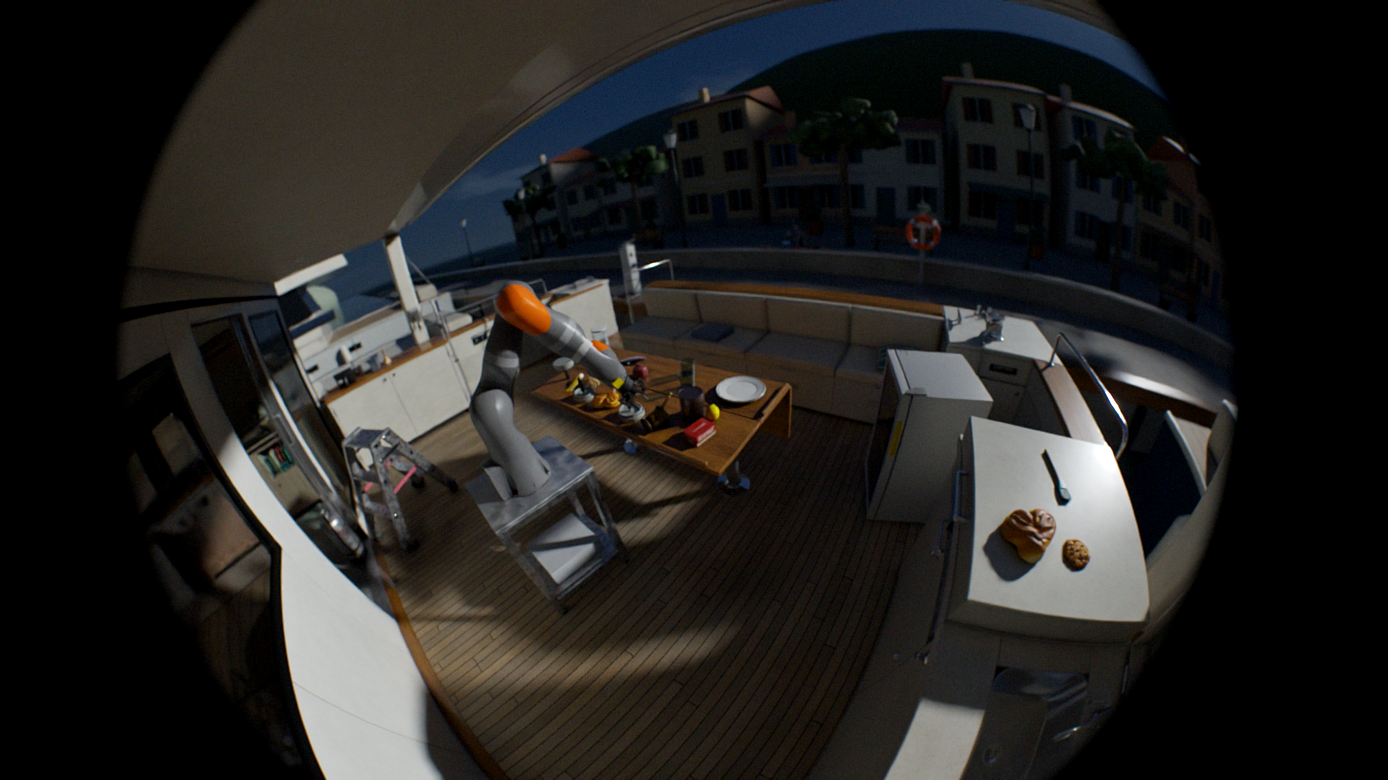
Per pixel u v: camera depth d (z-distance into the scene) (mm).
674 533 1818
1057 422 982
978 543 502
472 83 561
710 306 3324
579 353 1176
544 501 1205
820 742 709
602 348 1266
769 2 485
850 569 1409
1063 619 256
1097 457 513
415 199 1626
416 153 877
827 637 1127
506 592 1498
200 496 844
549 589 1292
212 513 938
